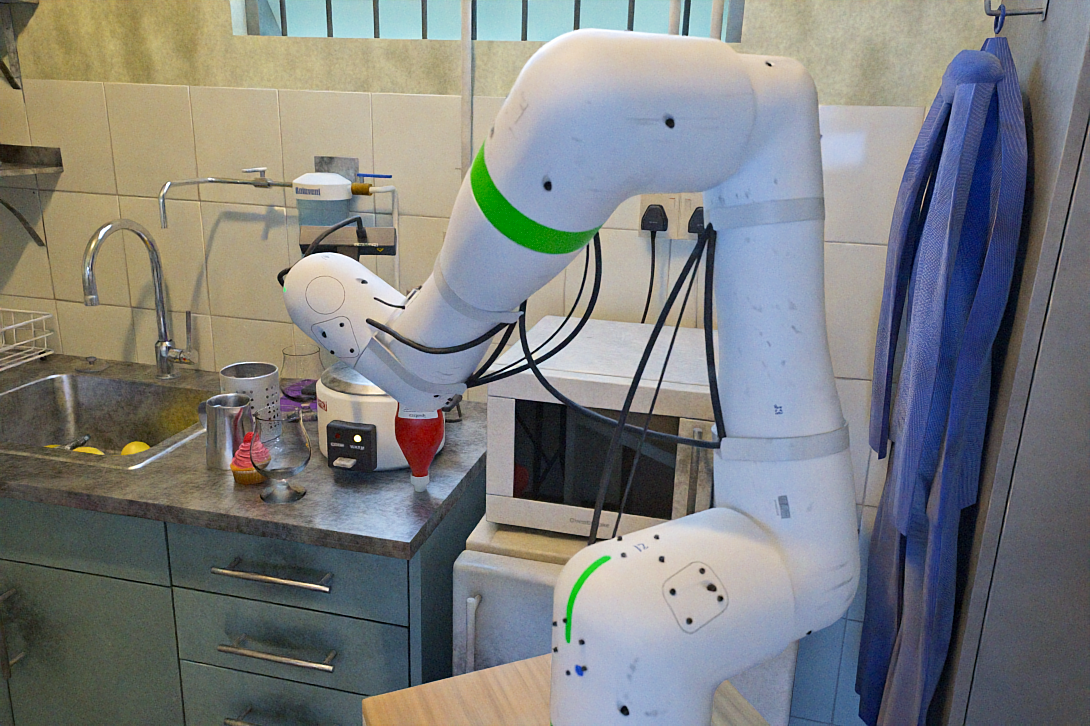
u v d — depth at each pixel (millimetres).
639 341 1427
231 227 1827
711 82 643
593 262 1648
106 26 1776
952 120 1120
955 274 1153
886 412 1433
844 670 1752
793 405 725
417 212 1711
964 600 1217
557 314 1696
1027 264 1089
